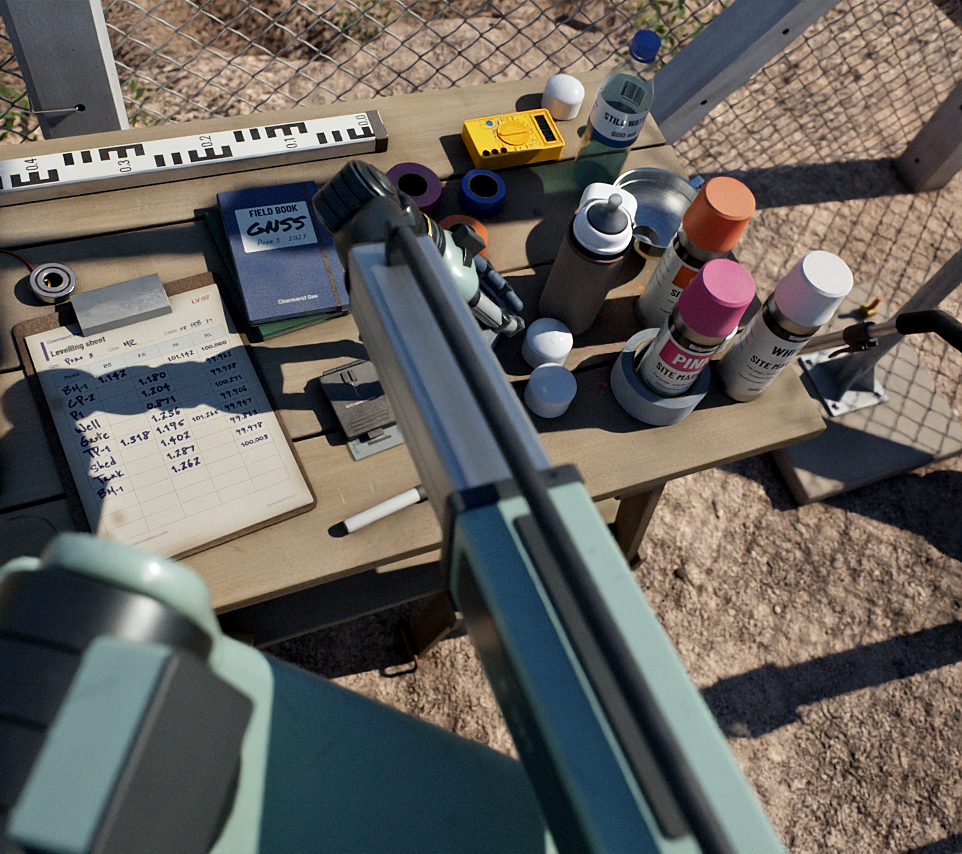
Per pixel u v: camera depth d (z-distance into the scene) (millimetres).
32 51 1204
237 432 981
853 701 1801
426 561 1453
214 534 925
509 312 1126
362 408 1009
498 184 1182
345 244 749
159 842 380
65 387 969
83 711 373
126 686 376
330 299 1055
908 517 2023
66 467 932
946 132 2369
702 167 2249
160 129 1159
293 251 1076
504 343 1103
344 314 1076
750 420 1117
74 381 974
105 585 400
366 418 1005
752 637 1824
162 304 1025
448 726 1639
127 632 397
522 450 539
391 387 672
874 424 2057
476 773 563
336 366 1047
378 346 684
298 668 583
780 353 1027
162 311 1027
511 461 536
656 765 426
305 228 1095
